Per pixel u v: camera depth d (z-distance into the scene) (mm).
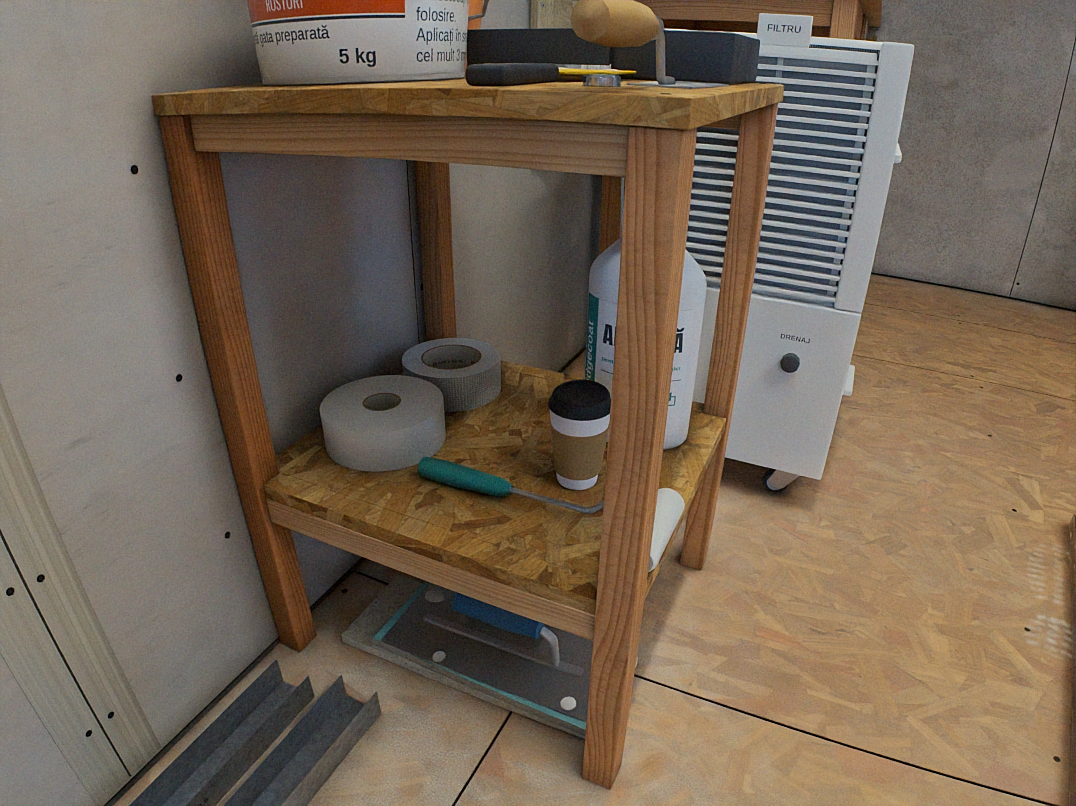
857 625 894
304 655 841
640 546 522
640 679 820
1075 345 1827
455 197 1013
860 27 1535
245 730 738
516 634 849
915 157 2125
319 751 720
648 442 477
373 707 751
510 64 438
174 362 626
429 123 446
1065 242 2024
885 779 690
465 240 1069
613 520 522
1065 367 1682
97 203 515
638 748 734
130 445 599
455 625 853
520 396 911
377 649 839
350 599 932
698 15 1261
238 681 808
